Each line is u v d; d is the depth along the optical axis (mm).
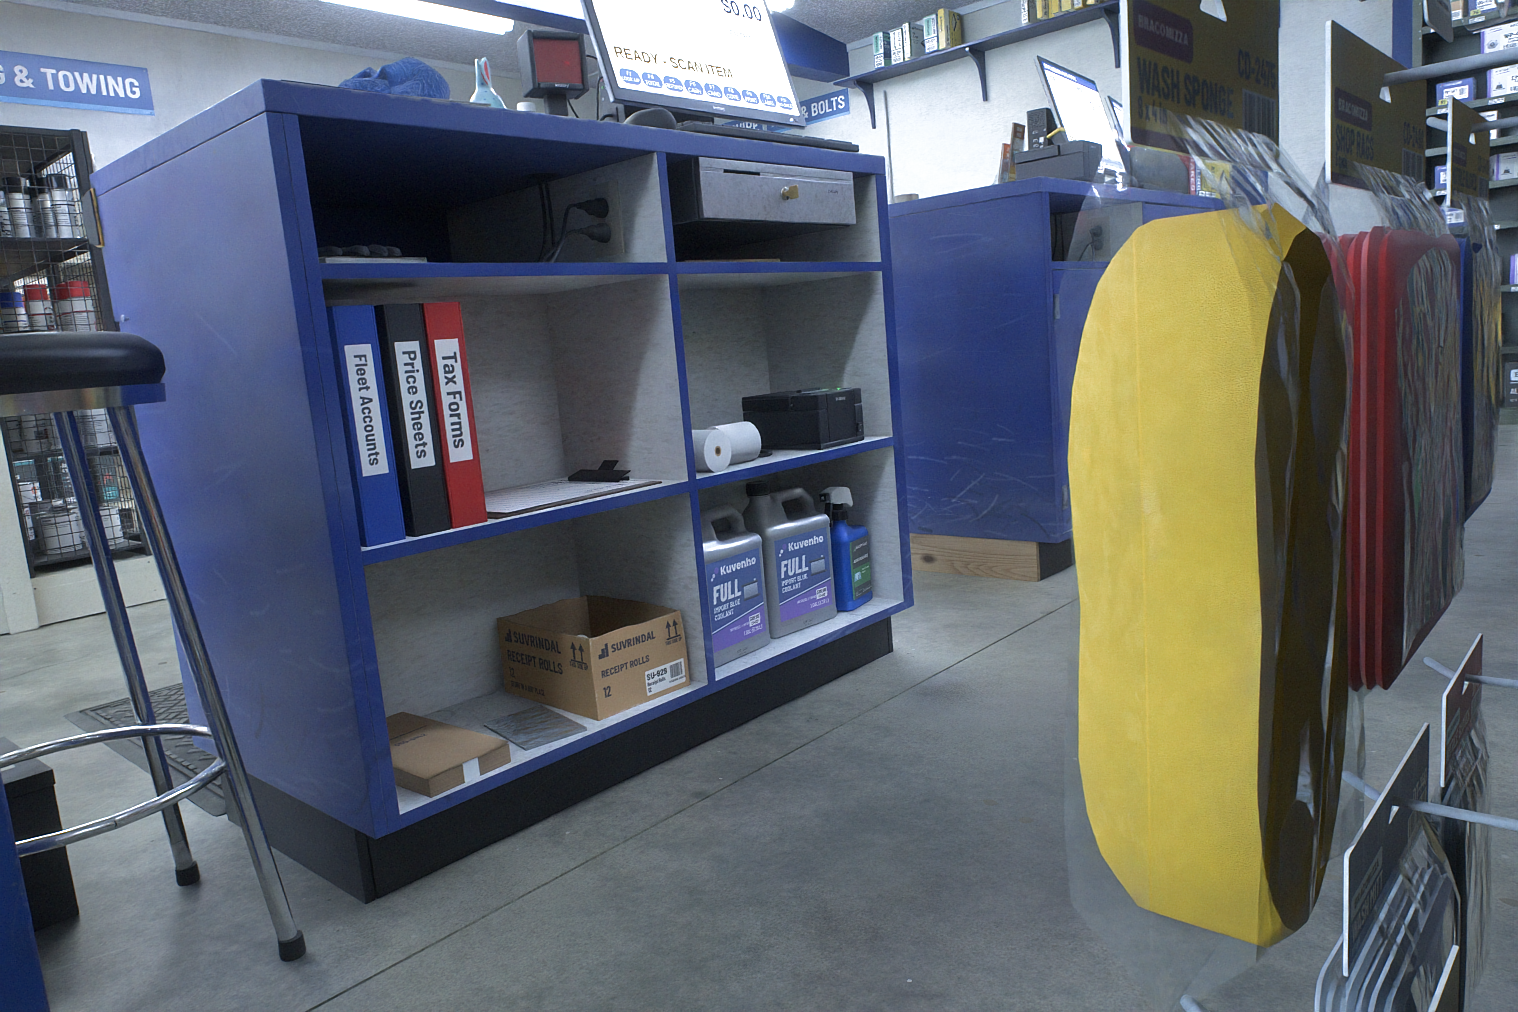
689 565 1692
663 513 1713
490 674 1770
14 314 3137
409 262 1319
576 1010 1086
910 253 2770
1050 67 3065
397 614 1638
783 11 6700
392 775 1298
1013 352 2619
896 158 7145
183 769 1862
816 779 1603
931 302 2753
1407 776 484
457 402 1368
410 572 1652
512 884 1361
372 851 1346
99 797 1783
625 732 1659
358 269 1240
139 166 1426
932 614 2469
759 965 1137
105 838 1614
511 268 1399
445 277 1331
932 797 1507
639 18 1823
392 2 5729
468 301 1711
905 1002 1053
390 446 1302
